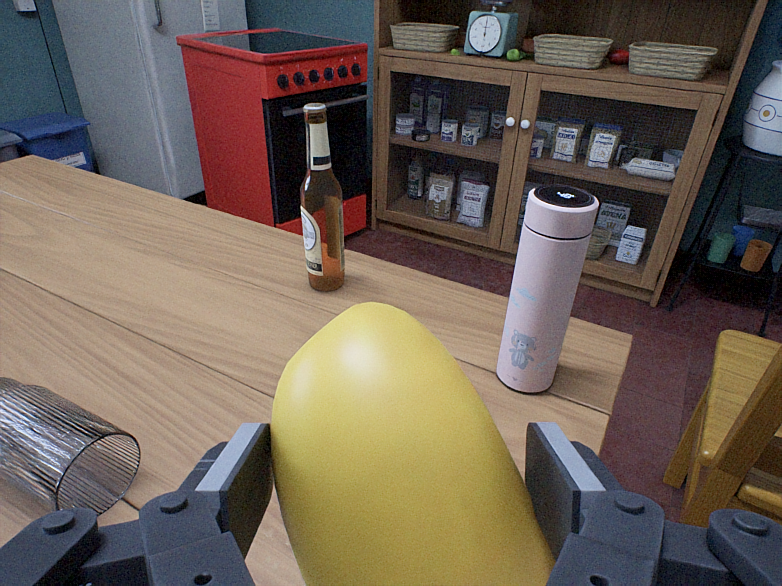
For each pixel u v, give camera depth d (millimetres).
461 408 129
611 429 1505
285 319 624
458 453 123
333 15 2561
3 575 81
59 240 781
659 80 1697
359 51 2060
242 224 842
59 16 2387
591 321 1958
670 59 1668
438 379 131
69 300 650
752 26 1522
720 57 1866
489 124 2396
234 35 2191
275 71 1827
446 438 123
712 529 91
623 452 1435
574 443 134
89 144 2810
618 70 1810
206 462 126
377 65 2167
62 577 85
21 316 617
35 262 724
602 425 492
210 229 824
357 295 672
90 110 2591
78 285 677
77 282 683
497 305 660
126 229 817
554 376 549
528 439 140
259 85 1853
